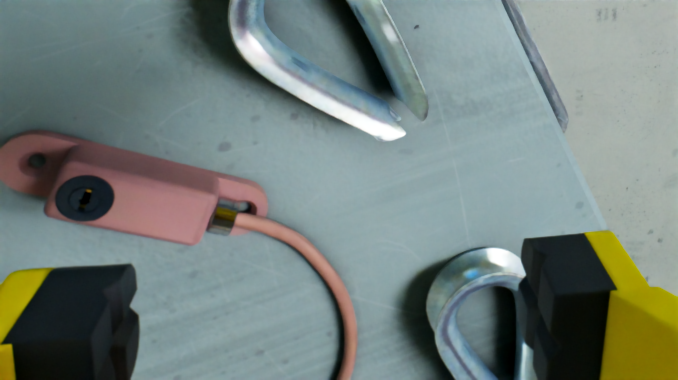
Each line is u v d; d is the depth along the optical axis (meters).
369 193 0.244
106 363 0.089
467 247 0.263
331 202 0.240
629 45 1.113
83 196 0.201
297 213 0.237
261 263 0.238
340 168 0.238
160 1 0.206
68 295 0.087
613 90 1.125
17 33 0.197
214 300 0.236
